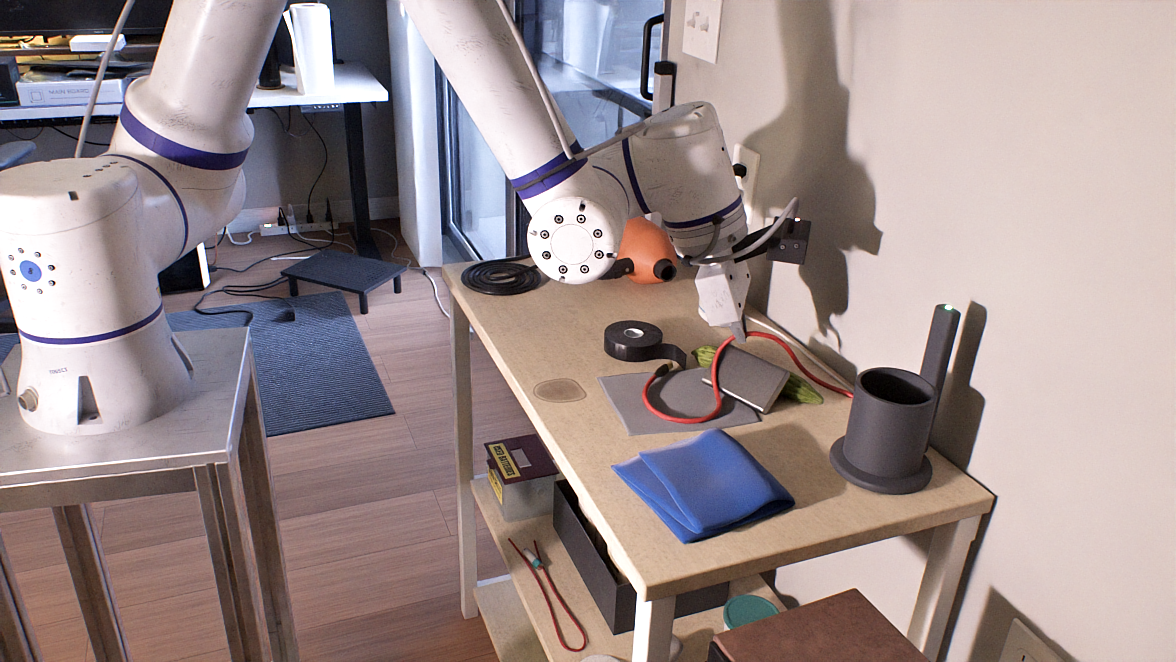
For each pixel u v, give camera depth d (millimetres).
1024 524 983
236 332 1300
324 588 1968
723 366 1197
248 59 1094
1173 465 810
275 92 3063
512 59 914
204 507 1064
